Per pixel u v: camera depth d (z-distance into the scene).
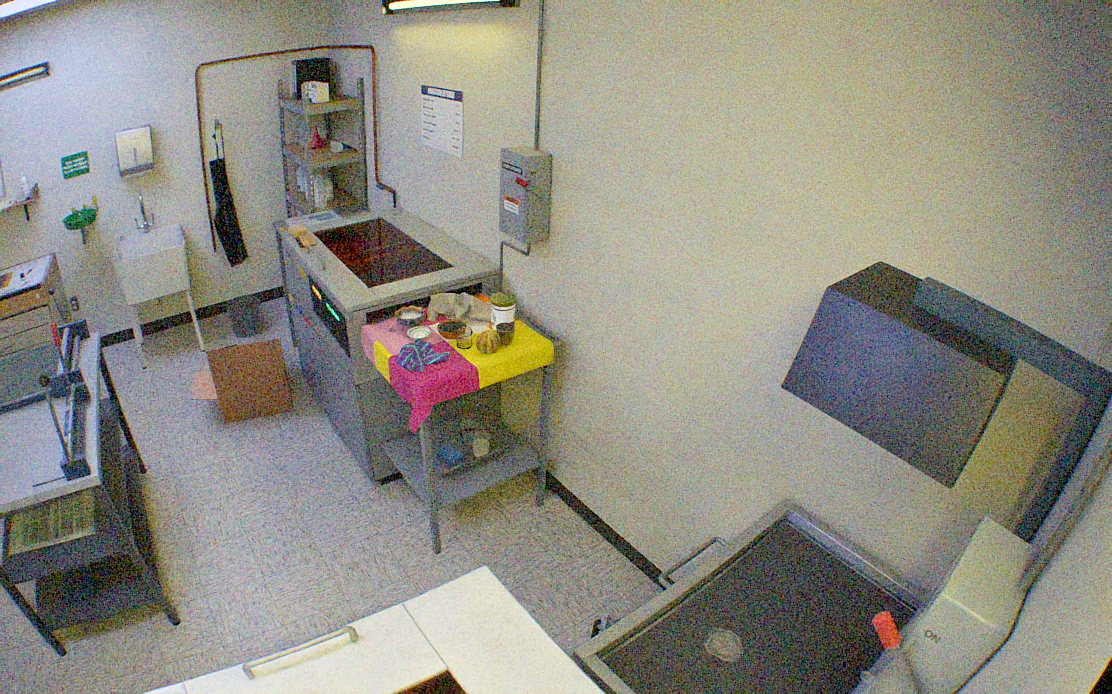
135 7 3.104
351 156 3.901
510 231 2.470
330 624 2.174
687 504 2.177
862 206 1.337
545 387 2.554
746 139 1.581
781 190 1.534
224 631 2.040
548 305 2.614
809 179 1.449
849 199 1.364
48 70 2.827
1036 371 1.005
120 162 3.441
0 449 1.589
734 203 1.683
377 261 3.140
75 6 2.789
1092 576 0.284
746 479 1.899
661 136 1.842
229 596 2.212
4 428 1.699
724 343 1.854
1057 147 0.845
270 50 3.915
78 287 3.653
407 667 0.921
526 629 1.015
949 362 0.708
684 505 2.193
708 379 1.949
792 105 1.421
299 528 2.644
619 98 1.943
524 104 2.381
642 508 2.417
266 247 4.580
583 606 2.350
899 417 0.754
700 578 1.442
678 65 1.696
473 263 2.871
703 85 1.645
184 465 2.930
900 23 1.081
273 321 4.460
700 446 2.052
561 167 2.299
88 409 1.900
